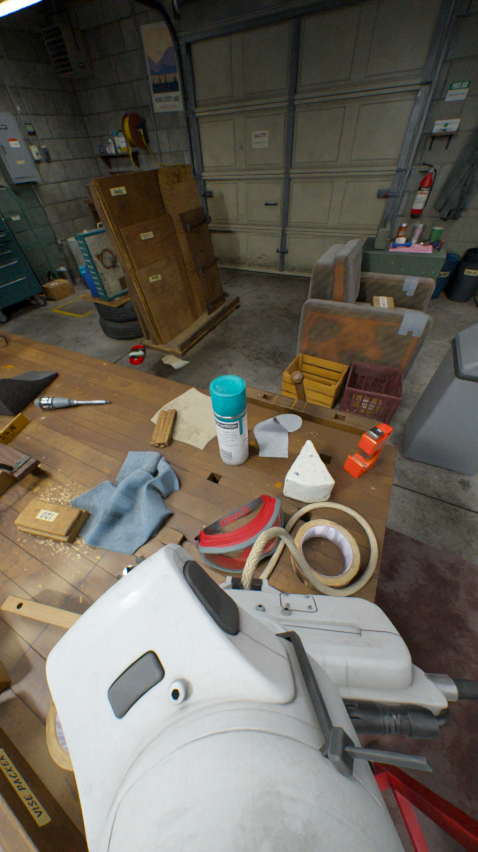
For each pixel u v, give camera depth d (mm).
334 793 65
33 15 3040
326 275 1743
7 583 456
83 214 4126
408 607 1126
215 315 2837
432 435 1443
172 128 3371
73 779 309
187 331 2777
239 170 3330
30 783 297
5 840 248
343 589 397
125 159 3862
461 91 2283
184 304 2715
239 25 2521
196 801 62
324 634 166
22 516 502
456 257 2904
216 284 3011
